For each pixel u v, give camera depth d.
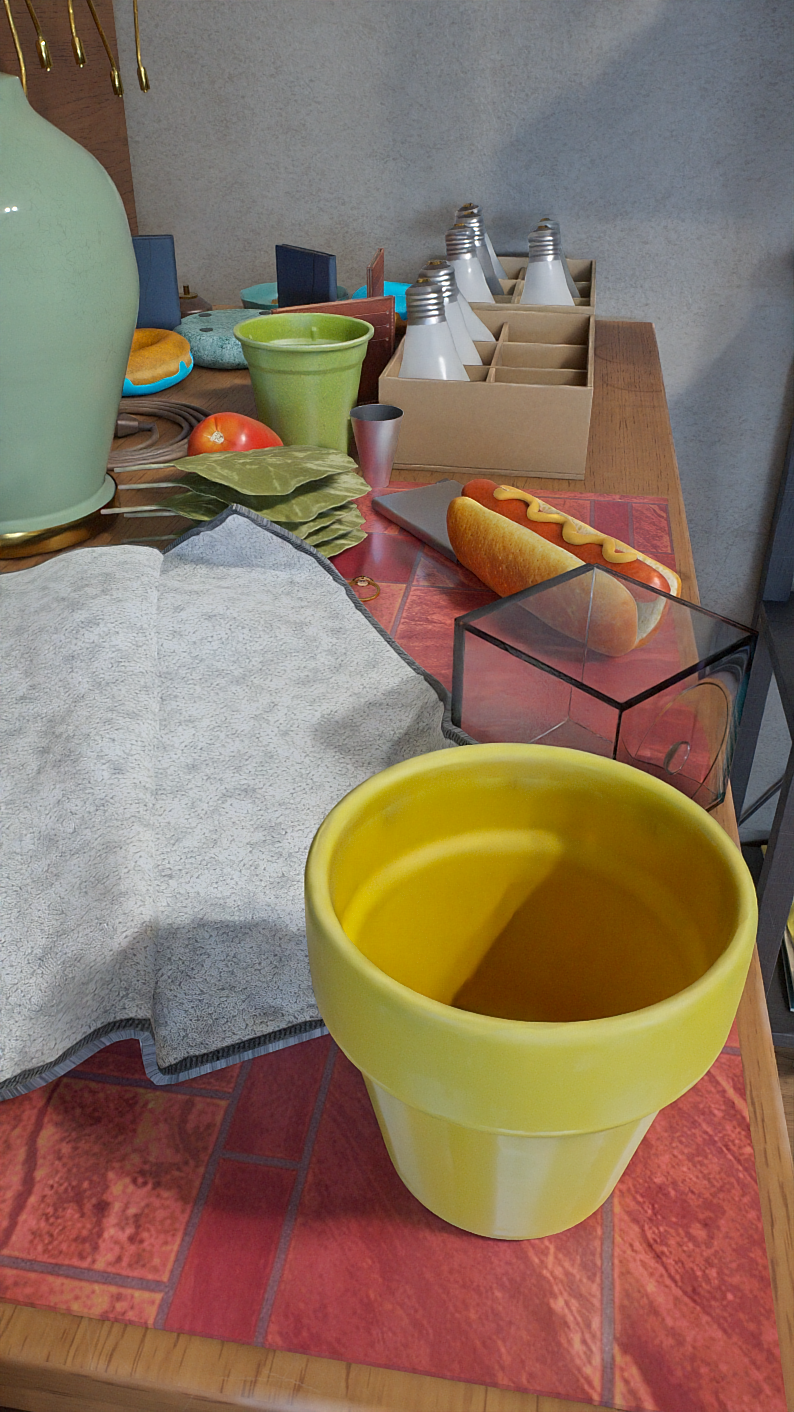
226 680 0.502
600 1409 0.246
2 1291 0.267
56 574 0.569
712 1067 0.324
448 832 0.301
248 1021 0.333
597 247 1.121
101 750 0.431
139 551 0.591
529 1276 0.270
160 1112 0.310
